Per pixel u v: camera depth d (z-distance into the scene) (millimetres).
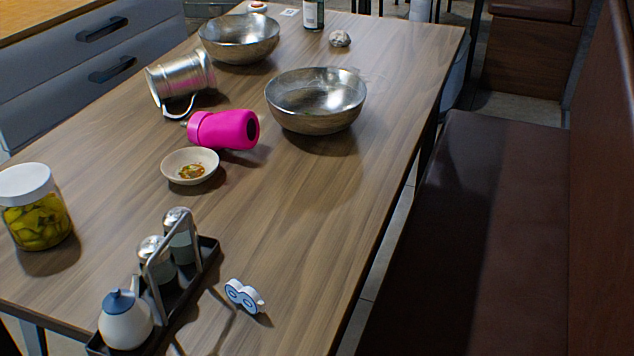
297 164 940
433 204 1261
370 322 989
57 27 1381
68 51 1431
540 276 1075
